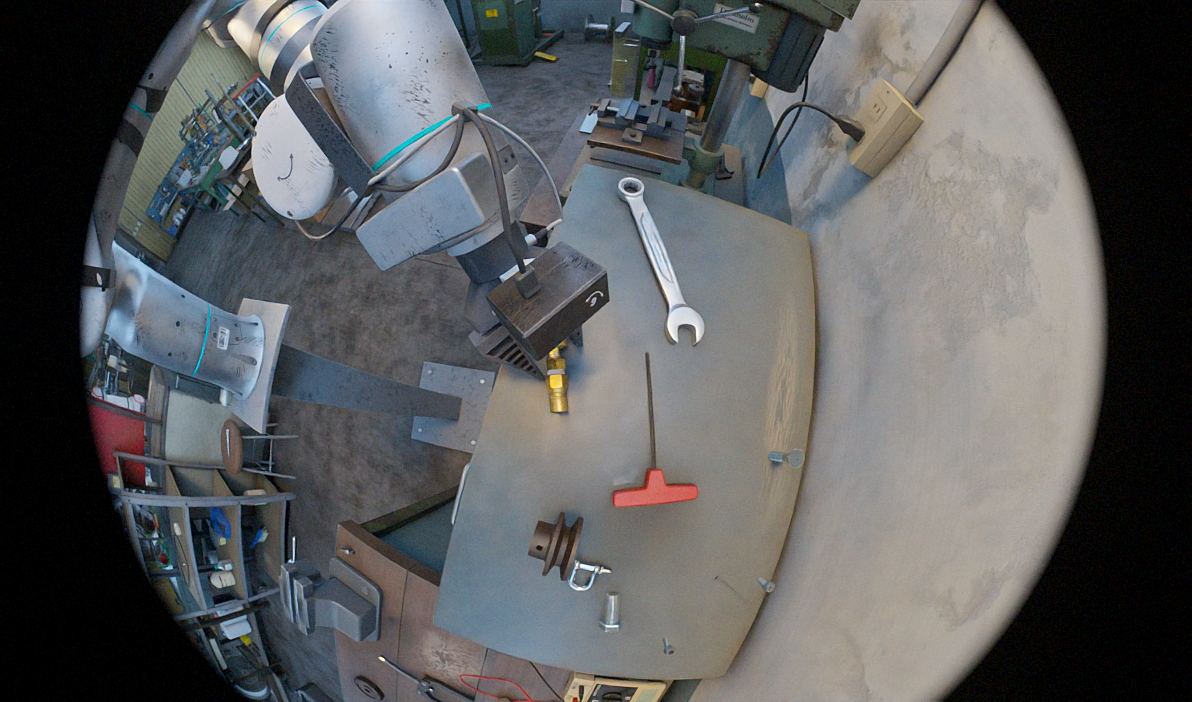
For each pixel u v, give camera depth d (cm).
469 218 14.1
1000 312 7.8
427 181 12.7
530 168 171.6
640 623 22.7
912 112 14.4
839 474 23.4
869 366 24.1
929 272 16.6
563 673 26.6
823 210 38.2
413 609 29.3
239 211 177.6
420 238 15.0
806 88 33.8
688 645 21.1
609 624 21.3
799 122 46.6
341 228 151.8
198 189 108.3
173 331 11.4
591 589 24.4
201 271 150.1
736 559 25.4
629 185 41.2
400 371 127.7
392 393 73.1
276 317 31.5
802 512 26.6
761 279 37.3
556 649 21.1
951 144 11.1
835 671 7.5
